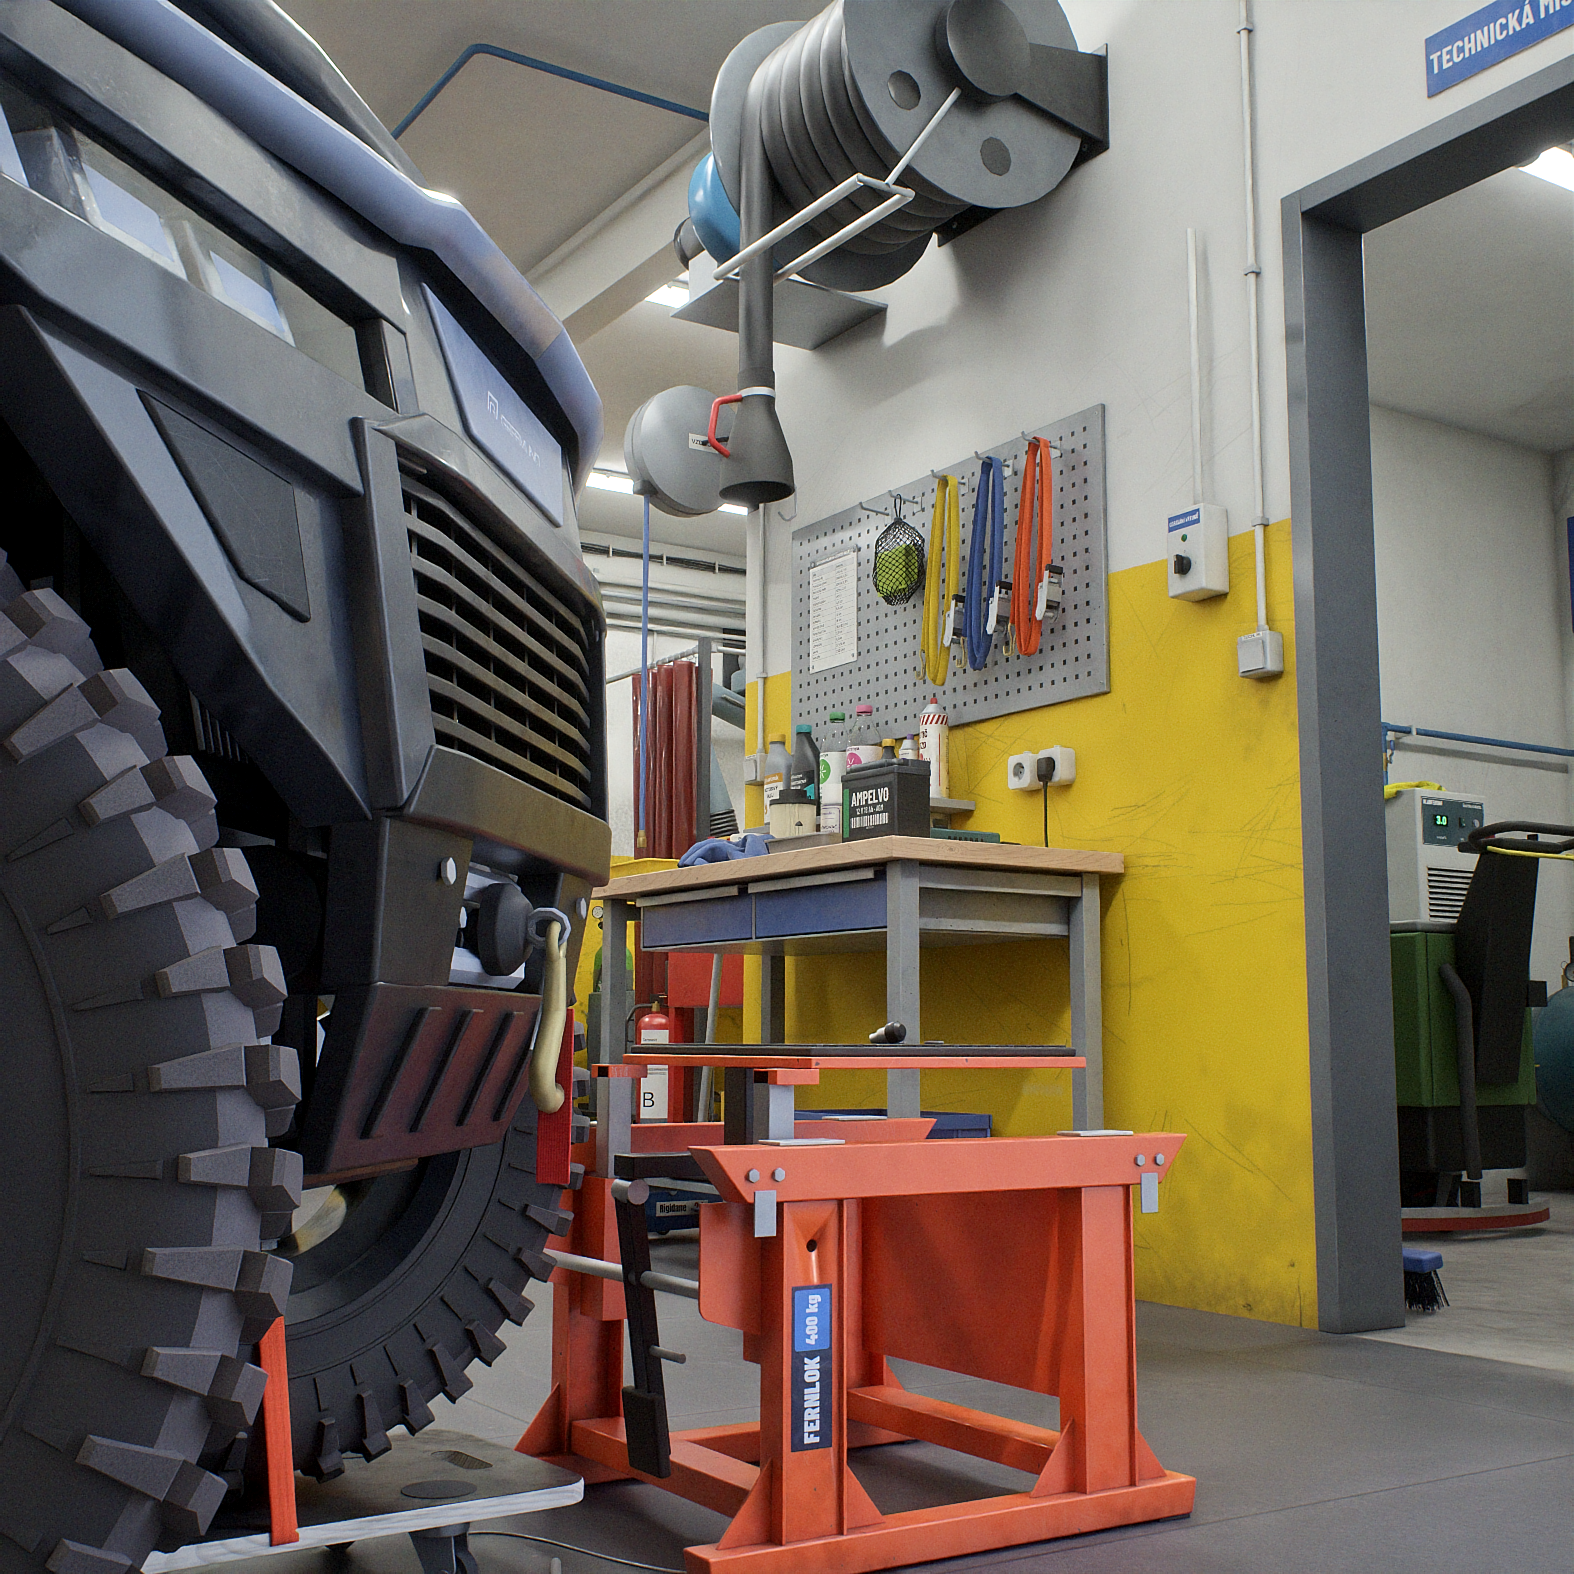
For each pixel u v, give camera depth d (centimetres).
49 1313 75.6
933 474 424.1
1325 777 334.7
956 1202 216.4
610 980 444.2
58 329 80.2
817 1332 175.1
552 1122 118.7
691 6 488.2
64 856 78.0
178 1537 81.9
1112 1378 193.9
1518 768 665.0
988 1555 181.5
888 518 453.8
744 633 1034.9
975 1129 386.4
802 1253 175.2
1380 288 544.6
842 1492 174.1
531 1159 176.2
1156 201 383.9
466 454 108.4
